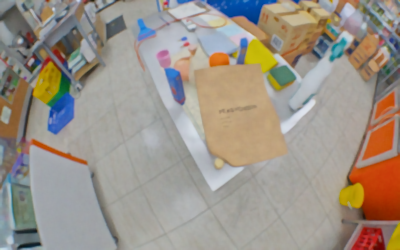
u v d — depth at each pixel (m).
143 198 0.944
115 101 1.257
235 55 0.470
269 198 0.966
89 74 1.428
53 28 0.608
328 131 1.181
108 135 1.120
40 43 0.571
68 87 1.340
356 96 1.409
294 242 0.811
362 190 0.748
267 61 0.449
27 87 1.161
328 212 0.880
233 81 0.404
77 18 0.778
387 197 0.483
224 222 0.902
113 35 1.747
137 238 0.814
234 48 0.458
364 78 1.612
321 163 1.059
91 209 0.685
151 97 1.272
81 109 1.222
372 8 1.203
